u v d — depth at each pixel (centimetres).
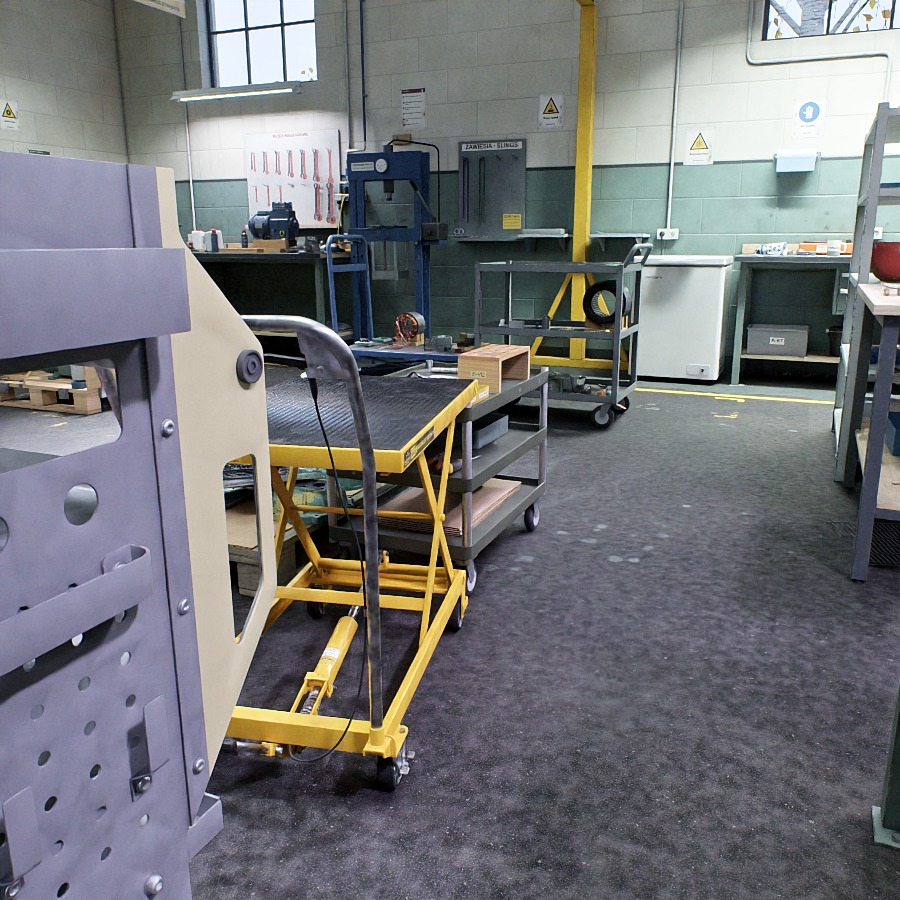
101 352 65.9
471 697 177.4
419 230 631.8
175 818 79.8
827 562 250.8
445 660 192.9
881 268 319.4
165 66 737.9
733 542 267.5
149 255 62.0
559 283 639.0
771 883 126.1
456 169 651.3
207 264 736.0
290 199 715.8
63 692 65.8
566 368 626.0
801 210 560.1
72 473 64.5
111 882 72.8
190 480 76.5
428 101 647.7
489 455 243.5
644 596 227.2
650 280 550.9
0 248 57.0
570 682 183.3
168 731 77.7
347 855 132.0
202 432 77.4
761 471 348.8
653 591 230.4
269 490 88.1
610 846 133.8
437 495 259.3
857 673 186.9
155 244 69.6
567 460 366.6
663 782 149.6
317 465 135.5
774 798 145.2
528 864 130.0
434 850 133.0
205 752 82.5
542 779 150.4
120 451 68.8
